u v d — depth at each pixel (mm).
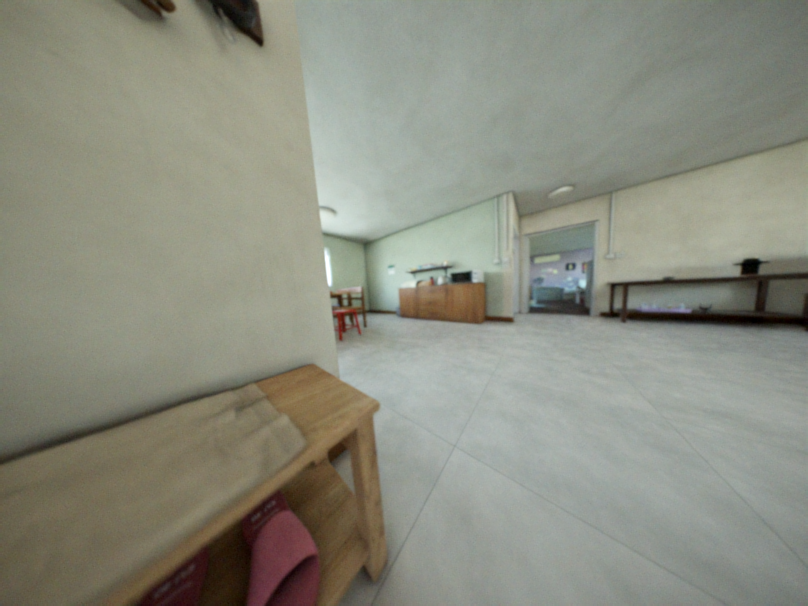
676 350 1257
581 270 6404
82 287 238
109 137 252
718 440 539
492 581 296
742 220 1940
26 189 212
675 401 722
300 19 838
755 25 920
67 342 231
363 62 1003
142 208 274
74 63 233
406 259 3741
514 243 3317
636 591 281
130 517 140
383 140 1518
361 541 301
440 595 284
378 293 4488
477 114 1327
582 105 1293
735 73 1131
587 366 1066
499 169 1948
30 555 120
